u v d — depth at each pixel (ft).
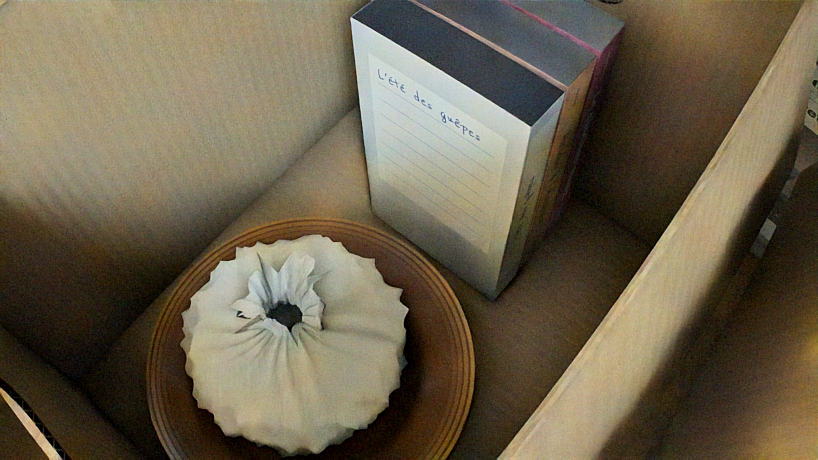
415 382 1.320
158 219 1.379
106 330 1.432
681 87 1.175
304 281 1.114
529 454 0.520
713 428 0.791
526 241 1.441
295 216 1.631
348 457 1.266
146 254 1.411
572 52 1.041
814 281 0.805
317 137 1.718
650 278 0.572
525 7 1.087
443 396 1.290
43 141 0.993
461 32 1.059
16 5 0.801
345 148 1.719
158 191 1.326
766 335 0.835
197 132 1.320
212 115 1.327
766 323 0.858
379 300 1.187
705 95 1.147
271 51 1.355
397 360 1.165
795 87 0.826
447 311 1.366
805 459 0.567
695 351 1.484
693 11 1.033
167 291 1.542
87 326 1.366
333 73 1.596
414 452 1.240
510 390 1.438
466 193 1.247
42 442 1.379
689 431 0.845
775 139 0.837
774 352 0.783
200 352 1.138
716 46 1.051
